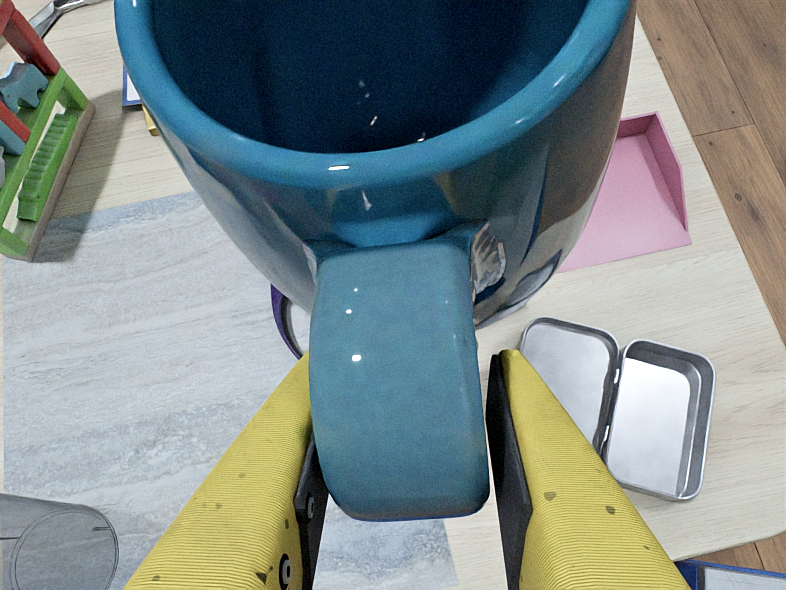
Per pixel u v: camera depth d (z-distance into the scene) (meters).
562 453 0.076
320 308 0.077
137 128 0.489
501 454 0.086
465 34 0.159
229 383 0.417
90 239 0.456
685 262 0.439
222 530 0.064
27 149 0.428
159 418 0.411
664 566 0.061
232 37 0.130
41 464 0.403
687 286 0.433
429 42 0.165
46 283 0.446
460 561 0.377
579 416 0.400
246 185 0.084
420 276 0.077
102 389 0.418
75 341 0.430
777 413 0.402
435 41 0.164
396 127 0.188
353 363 0.073
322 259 0.085
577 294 0.433
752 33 1.189
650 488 0.369
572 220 0.112
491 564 0.376
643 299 0.430
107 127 0.490
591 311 0.428
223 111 0.133
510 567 0.076
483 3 0.146
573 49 0.078
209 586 0.058
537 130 0.079
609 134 0.100
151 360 0.424
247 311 0.434
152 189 0.470
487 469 0.075
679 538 0.378
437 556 0.378
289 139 0.168
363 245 0.086
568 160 0.090
